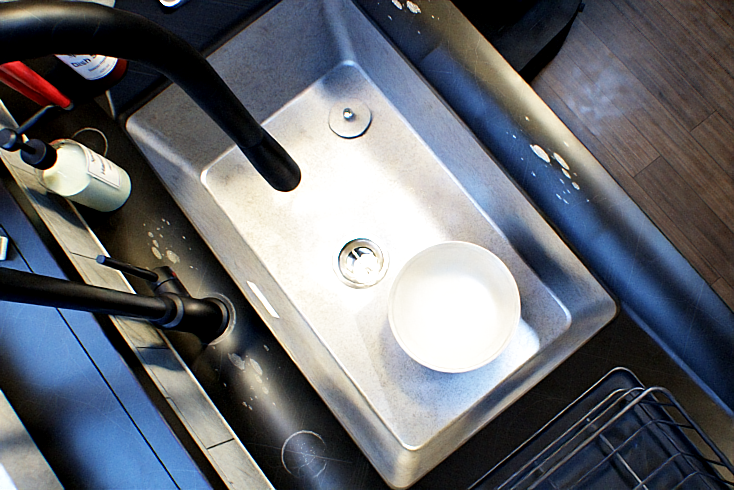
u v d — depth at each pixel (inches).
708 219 62.23
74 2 9.31
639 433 23.82
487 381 35.27
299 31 33.16
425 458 30.62
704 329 25.31
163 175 30.15
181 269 26.99
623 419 24.81
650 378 25.14
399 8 28.27
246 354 26.25
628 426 24.76
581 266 27.87
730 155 63.09
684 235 62.13
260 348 26.25
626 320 25.55
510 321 33.12
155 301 20.87
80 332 20.32
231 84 33.03
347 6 31.39
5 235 21.00
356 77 38.56
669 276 25.71
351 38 35.39
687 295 25.55
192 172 36.92
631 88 64.79
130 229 27.41
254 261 35.51
